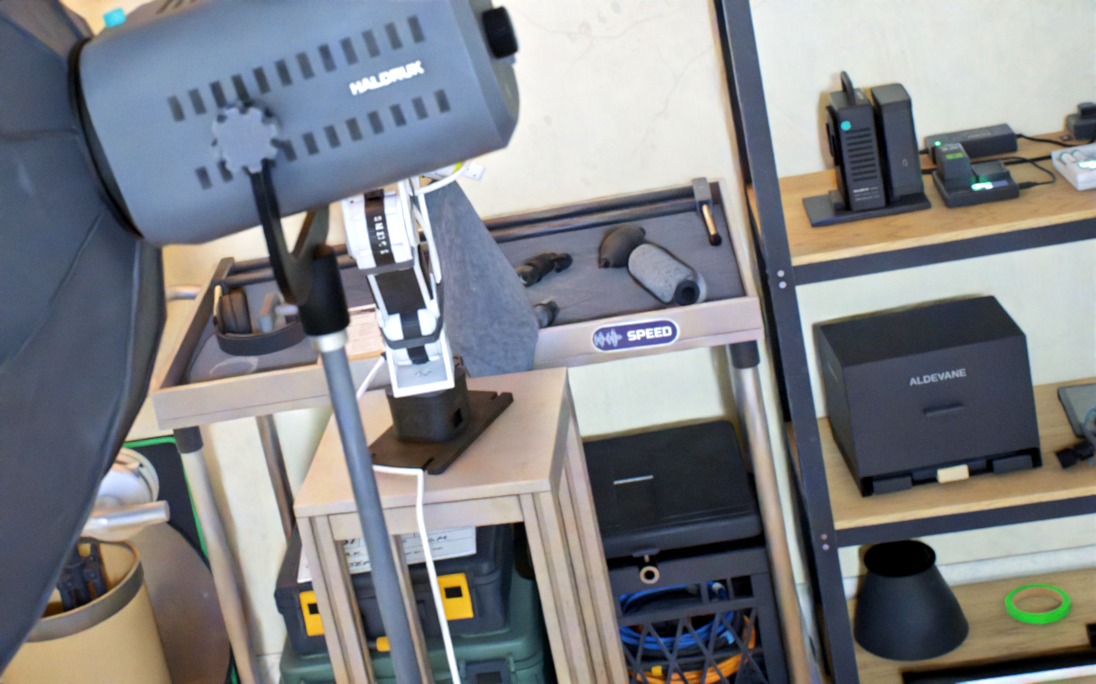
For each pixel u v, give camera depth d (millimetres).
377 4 921
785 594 2659
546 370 2532
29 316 920
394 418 2392
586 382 3192
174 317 3240
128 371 1007
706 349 3151
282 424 3277
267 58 934
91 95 957
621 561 2731
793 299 2709
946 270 3066
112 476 1454
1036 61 2951
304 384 2629
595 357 2570
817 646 3270
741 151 3023
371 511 1062
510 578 2995
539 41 3029
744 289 2662
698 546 2725
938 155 2793
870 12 2957
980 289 3069
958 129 2996
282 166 949
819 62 2989
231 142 914
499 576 2857
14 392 922
